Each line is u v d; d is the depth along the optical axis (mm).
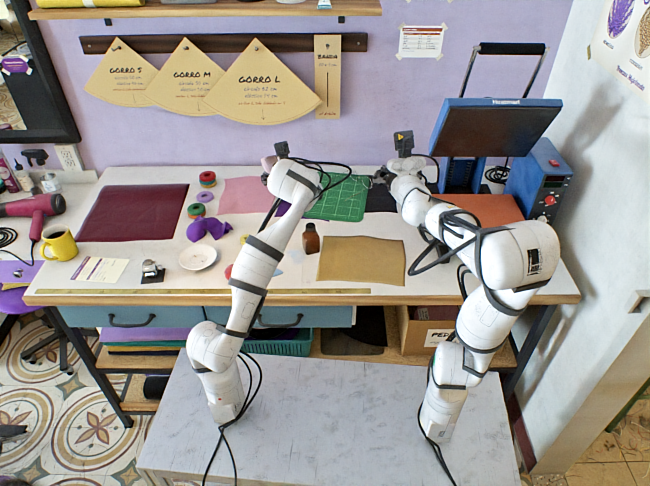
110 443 1885
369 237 1515
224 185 1748
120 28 1511
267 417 1211
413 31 1523
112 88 1615
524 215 1469
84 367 2160
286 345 1585
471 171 1635
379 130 1770
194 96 1619
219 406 1138
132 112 1715
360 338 1710
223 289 1344
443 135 1306
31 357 2112
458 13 1485
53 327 2188
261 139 1795
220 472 1104
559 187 1371
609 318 1285
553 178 1349
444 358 967
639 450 1856
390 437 1170
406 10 1480
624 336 1214
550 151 1428
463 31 1523
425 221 886
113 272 1395
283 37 1519
